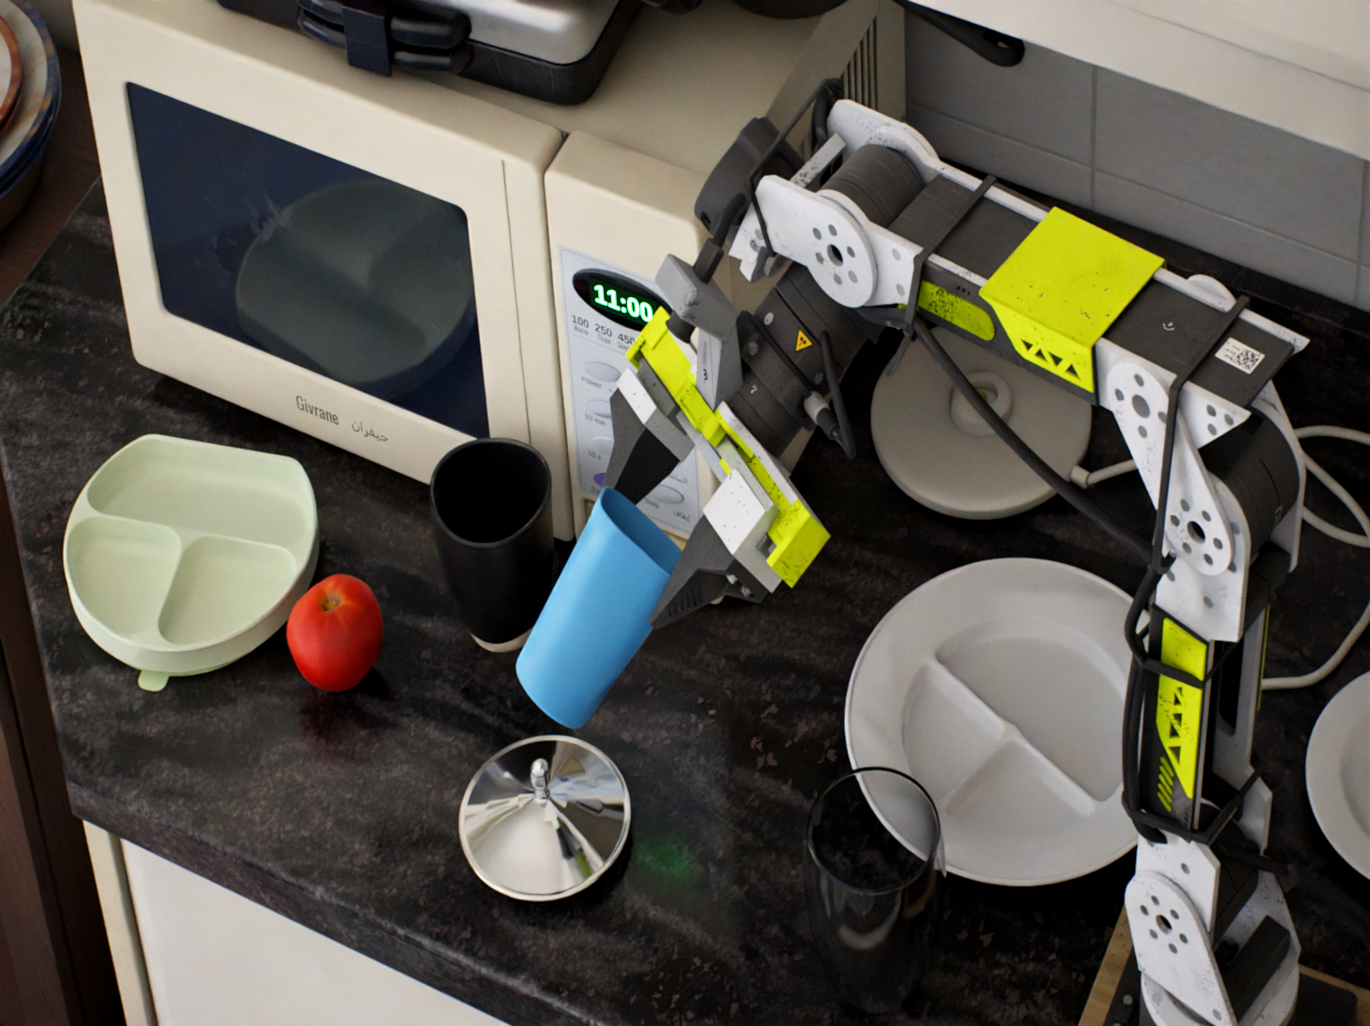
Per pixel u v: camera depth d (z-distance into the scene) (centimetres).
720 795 231.7
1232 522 184.0
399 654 240.6
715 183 202.1
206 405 255.8
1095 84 245.9
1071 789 228.0
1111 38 198.2
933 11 225.1
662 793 232.1
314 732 236.9
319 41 230.3
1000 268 189.6
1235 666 199.2
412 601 243.3
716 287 199.7
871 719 231.4
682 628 240.4
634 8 231.3
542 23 223.9
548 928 226.1
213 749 236.6
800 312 201.2
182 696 239.5
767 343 201.1
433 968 227.0
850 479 247.7
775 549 197.8
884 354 254.7
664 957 224.2
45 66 285.1
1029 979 221.4
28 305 263.2
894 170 195.8
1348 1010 215.0
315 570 245.6
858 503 246.3
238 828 232.4
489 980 224.6
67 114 291.7
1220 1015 204.8
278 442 253.1
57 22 298.7
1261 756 201.5
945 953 223.0
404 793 233.4
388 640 241.4
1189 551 186.8
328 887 229.1
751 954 223.9
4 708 293.0
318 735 236.7
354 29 227.2
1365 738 229.8
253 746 236.5
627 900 227.0
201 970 246.7
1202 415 181.5
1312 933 222.1
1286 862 206.3
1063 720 232.8
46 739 300.1
